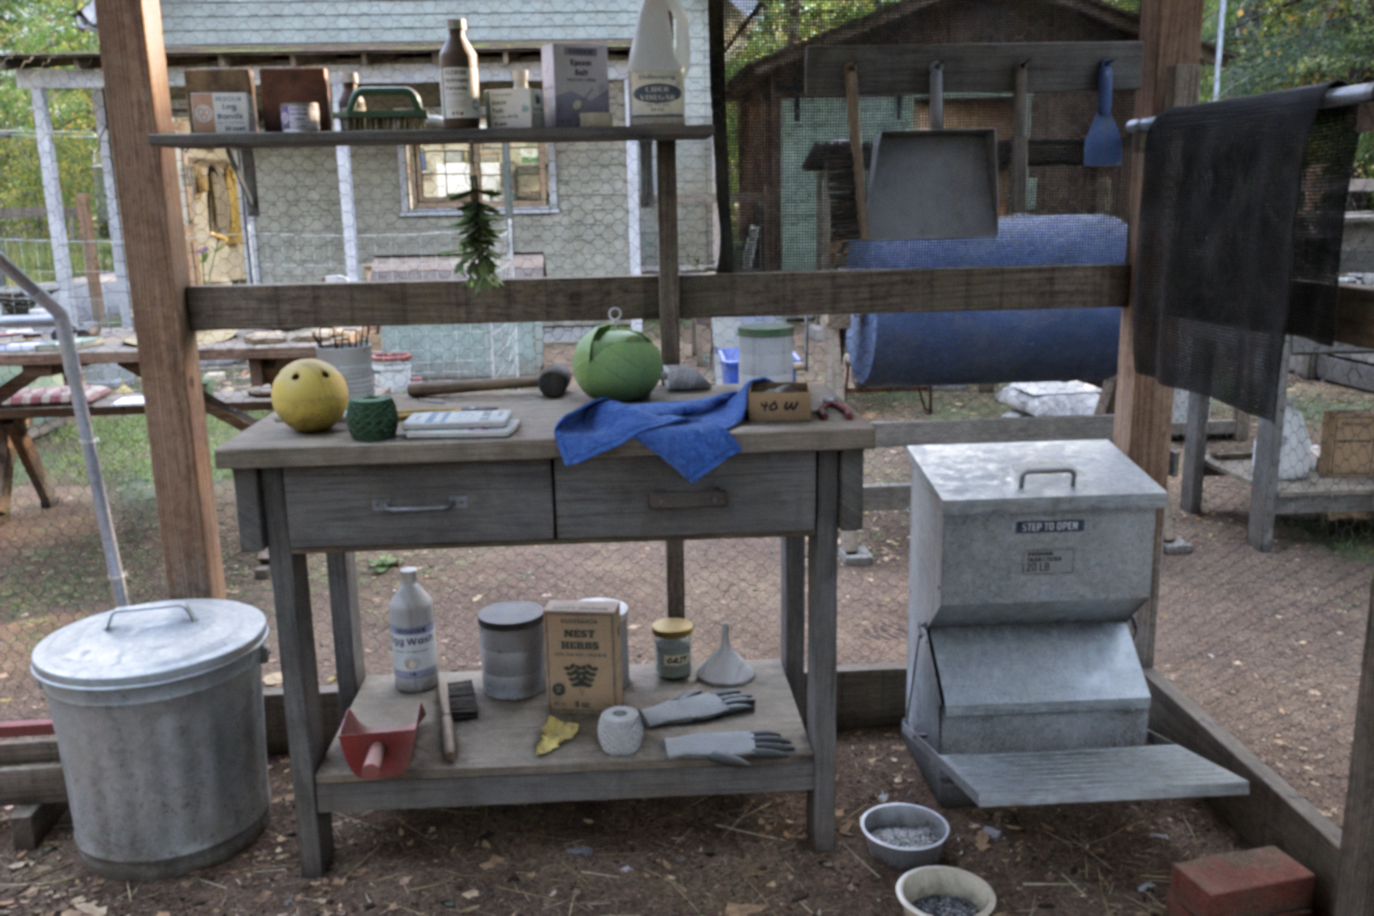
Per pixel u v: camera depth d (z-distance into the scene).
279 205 10.592
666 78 2.082
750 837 2.161
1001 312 3.748
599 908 1.953
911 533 2.414
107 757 1.999
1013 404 5.625
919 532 2.348
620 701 2.250
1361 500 3.777
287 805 2.307
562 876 2.048
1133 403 2.412
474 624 3.282
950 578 2.196
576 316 2.356
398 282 2.322
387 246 10.727
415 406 2.164
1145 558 2.209
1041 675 2.252
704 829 2.191
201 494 2.354
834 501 1.958
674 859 2.094
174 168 2.265
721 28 2.299
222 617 2.180
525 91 2.068
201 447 2.362
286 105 2.046
